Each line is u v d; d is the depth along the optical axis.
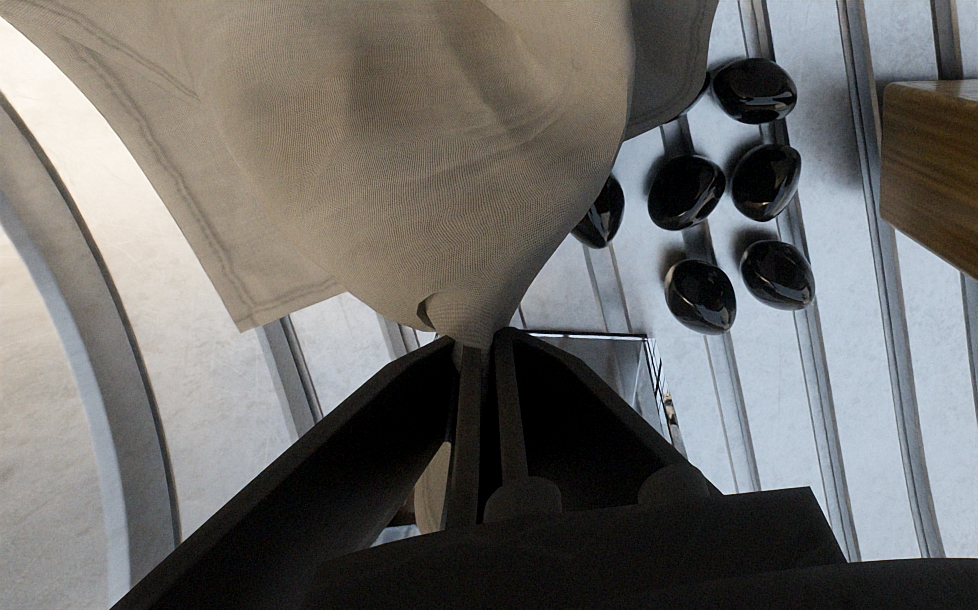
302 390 0.207
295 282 0.190
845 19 0.224
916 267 0.233
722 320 0.197
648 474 0.064
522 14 0.130
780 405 0.232
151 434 0.201
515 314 0.219
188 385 0.191
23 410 0.185
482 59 0.146
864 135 0.233
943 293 0.237
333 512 0.062
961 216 0.164
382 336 0.199
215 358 0.191
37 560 0.193
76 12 0.165
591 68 0.110
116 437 0.192
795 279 0.202
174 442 0.193
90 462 0.190
